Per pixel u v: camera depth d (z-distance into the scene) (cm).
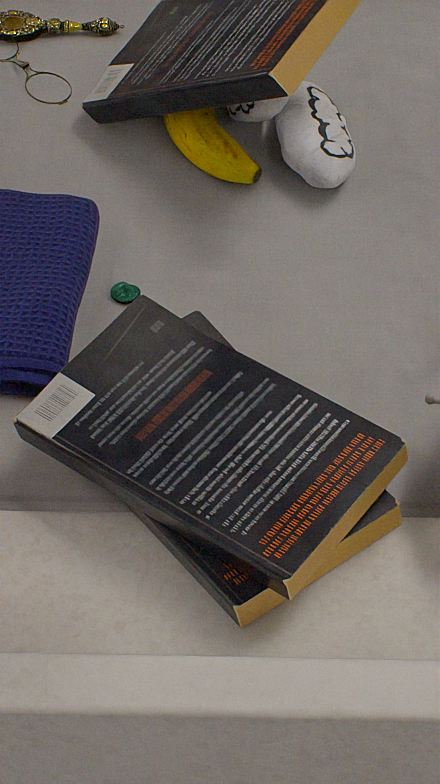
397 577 80.7
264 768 68.5
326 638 78.2
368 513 80.9
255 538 77.0
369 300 94.6
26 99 108.6
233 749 67.7
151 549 82.1
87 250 95.7
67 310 91.8
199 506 78.4
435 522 83.1
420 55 111.8
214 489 79.1
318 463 80.1
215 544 77.3
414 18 114.9
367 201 100.9
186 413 82.5
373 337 92.5
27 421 82.4
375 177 102.5
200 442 81.2
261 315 93.8
